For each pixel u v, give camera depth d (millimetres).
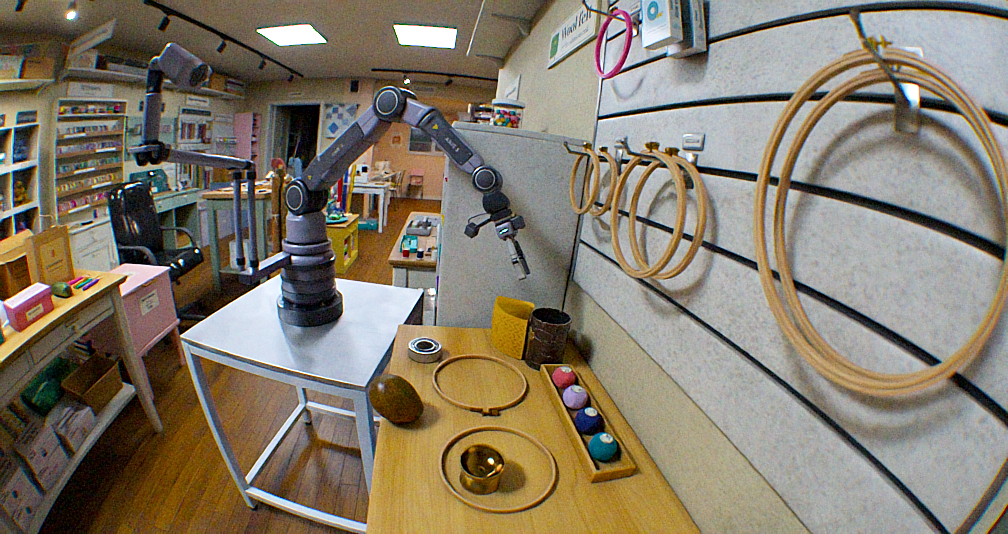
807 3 201
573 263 874
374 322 961
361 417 715
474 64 4028
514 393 653
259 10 1939
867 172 187
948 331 104
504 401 626
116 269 1221
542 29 1294
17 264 412
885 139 160
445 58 3826
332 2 2061
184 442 1063
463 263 884
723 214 391
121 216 1388
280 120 5317
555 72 1123
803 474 224
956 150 86
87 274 765
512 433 544
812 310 255
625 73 626
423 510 379
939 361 112
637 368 596
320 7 2125
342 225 3286
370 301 1090
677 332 473
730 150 372
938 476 77
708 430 399
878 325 183
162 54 268
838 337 220
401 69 4449
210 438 1154
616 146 669
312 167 784
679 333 468
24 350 307
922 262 135
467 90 5448
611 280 685
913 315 142
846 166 210
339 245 3323
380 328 934
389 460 451
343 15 2361
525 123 1524
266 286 1071
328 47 3254
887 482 128
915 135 127
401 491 402
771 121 299
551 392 646
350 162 802
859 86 157
